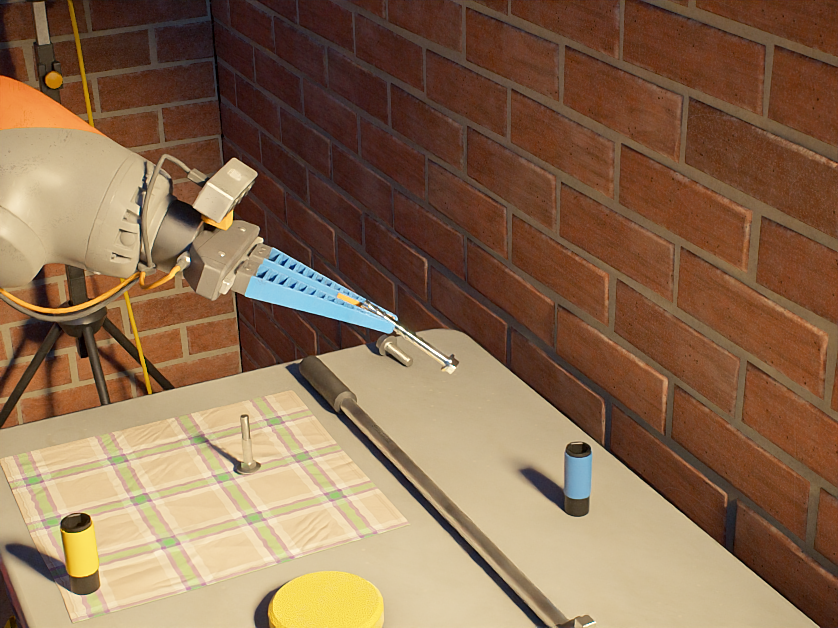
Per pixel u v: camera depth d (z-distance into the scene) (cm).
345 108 210.3
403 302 205.6
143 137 263.2
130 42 255.5
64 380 274.7
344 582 125.1
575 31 147.2
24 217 109.9
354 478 144.8
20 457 150.2
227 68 259.1
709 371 138.2
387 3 189.2
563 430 152.8
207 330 284.4
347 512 139.1
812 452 126.1
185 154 268.1
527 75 158.4
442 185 184.7
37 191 110.1
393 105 193.5
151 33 256.7
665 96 135.0
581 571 129.5
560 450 149.0
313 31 215.4
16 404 272.5
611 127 144.8
